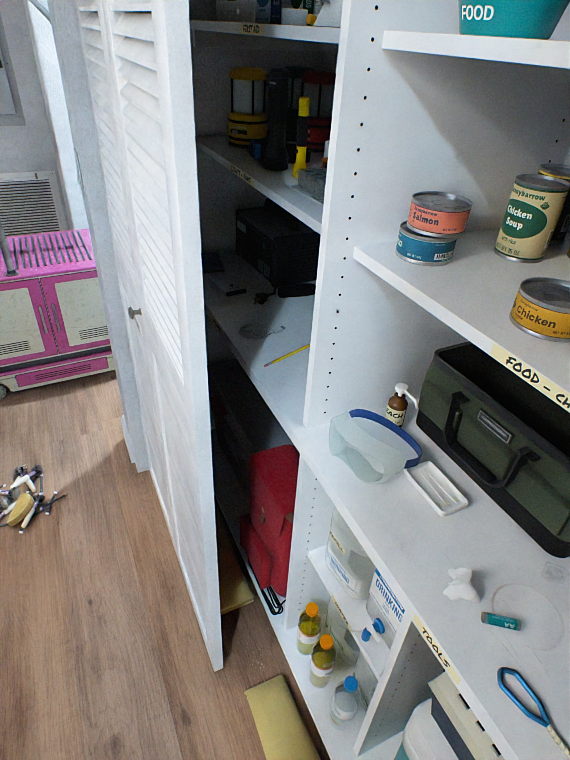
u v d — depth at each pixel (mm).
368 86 639
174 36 531
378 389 996
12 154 3090
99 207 1413
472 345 944
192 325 743
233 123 1306
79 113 1266
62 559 1707
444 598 694
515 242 740
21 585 1623
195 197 638
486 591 705
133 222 1009
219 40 1323
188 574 1564
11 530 1792
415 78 660
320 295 800
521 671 618
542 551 765
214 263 1573
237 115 1291
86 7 1002
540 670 620
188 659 1460
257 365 1144
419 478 870
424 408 939
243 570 1707
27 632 1500
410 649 897
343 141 668
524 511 783
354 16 585
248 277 1537
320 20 778
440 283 674
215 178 1545
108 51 859
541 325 555
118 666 1434
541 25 534
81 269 2200
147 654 1466
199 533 1088
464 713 823
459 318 595
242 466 1725
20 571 1663
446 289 659
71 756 1253
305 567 1279
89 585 1634
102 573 1672
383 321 893
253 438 1601
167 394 1134
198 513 1038
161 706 1356
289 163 1216
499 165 804
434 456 926
